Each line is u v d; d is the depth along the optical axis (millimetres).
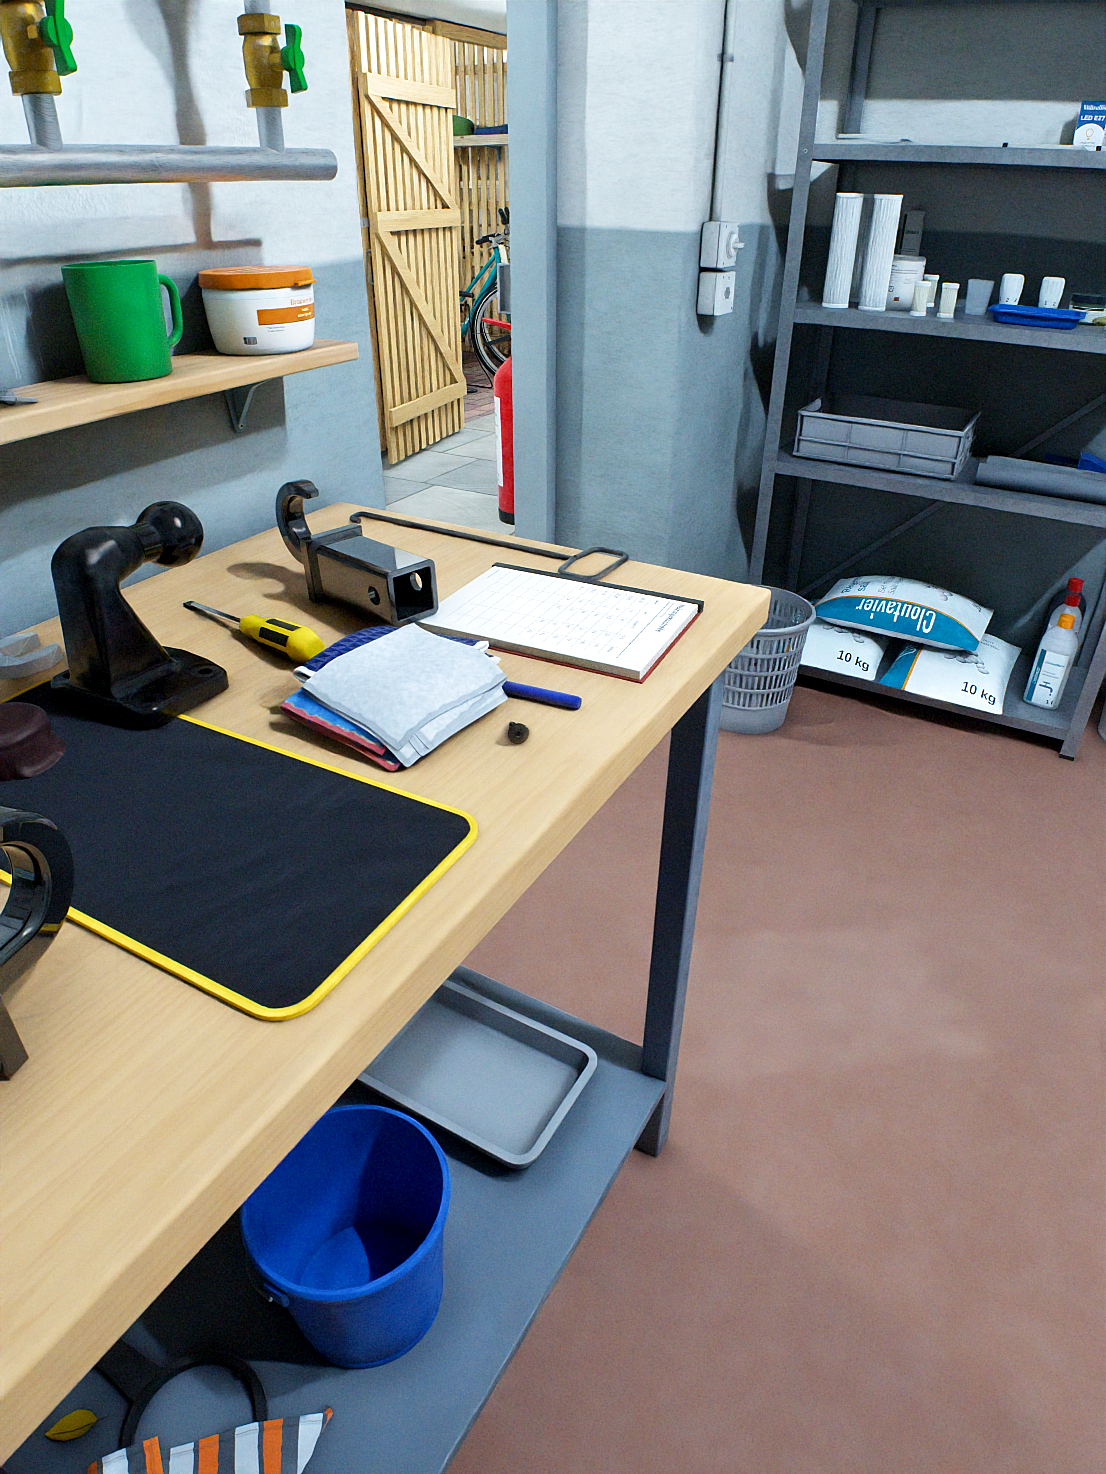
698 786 941
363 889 489
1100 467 2135
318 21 877
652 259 1824
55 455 776
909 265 2016
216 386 775
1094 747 2253
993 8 1897
